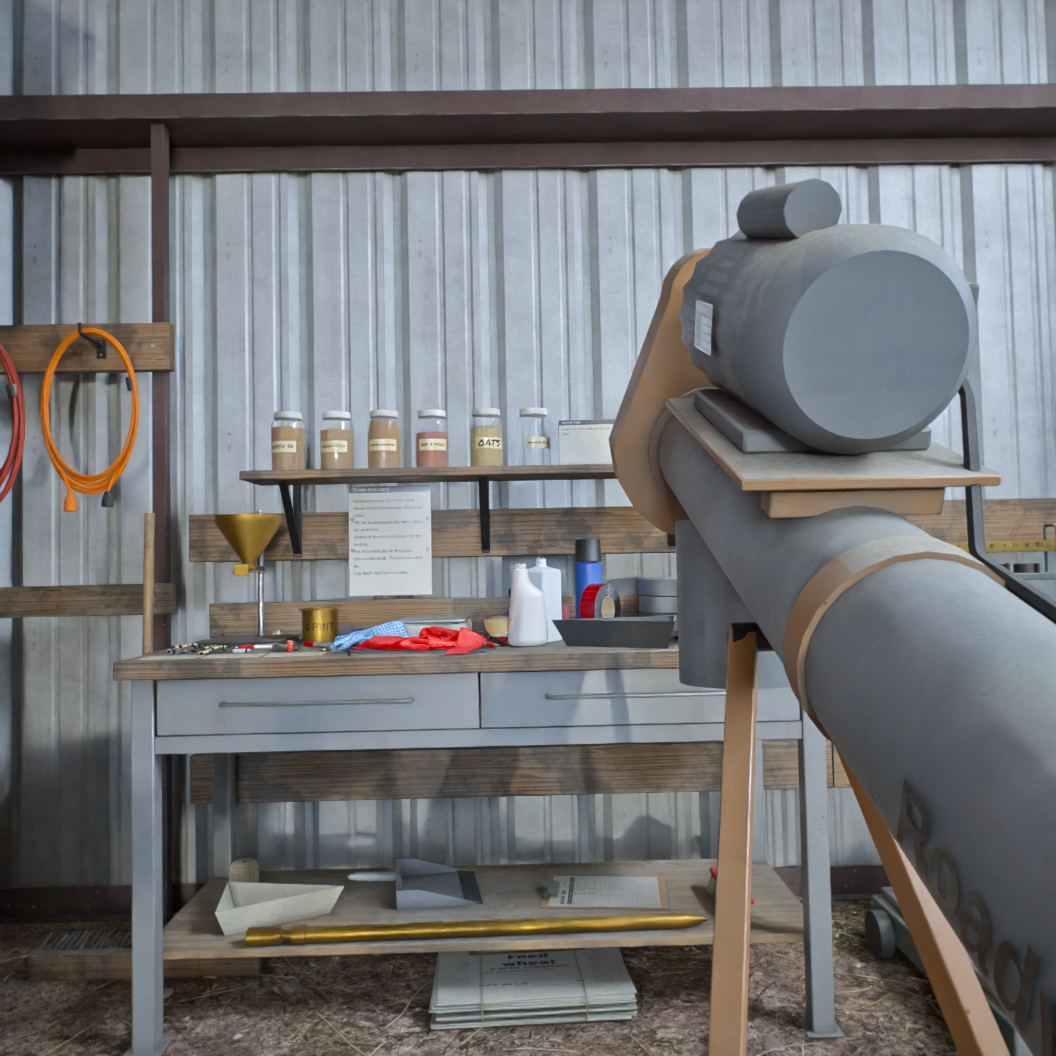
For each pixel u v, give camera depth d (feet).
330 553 8.732
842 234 2.219
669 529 4.230
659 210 9.602
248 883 7.555
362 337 9.483
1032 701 1.420
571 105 8.952
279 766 8.641
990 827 1.308
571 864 8.453
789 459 2.453
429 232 9.540
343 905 7.558
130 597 8.682
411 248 9.530
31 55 9.546
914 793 1.486
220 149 9.522
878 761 1.646
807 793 6.677
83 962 7.720
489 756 8.678
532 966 7.386
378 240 9.528
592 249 9.638
